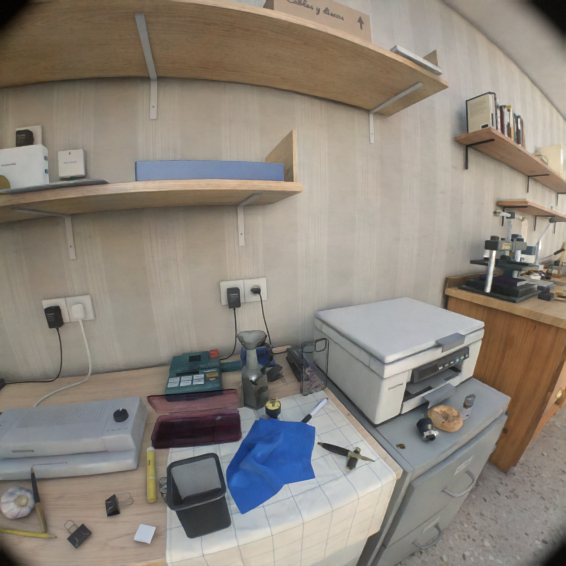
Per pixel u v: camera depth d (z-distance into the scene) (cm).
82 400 56.0
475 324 60.3
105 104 54.9
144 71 53.2
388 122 88.1
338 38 45.7
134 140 60.6
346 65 56.4
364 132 85.4
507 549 54.5
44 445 33.1
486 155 116.2
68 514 26.9
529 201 108.9
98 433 37.9
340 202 88.5
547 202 164.7
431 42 86.7
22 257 55.6
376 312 74.6
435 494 46.4
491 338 98.0
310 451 43.8
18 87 43.7
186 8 34.7
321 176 83.6
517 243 100.8
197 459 32.6
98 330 68.6
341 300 98.5
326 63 56.0
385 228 98.7
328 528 33.7
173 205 66.2
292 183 52.0
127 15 33.3
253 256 81.6
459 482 52.0
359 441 45.9
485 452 53.8
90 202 45.4
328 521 32.9
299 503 33.3
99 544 23.8
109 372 72.4
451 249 118.4
